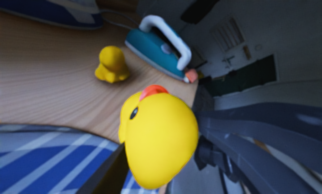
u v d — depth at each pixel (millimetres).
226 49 1384
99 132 99
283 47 923
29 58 94
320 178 667
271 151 850
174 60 245
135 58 221
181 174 217
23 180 74
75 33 127
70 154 82
